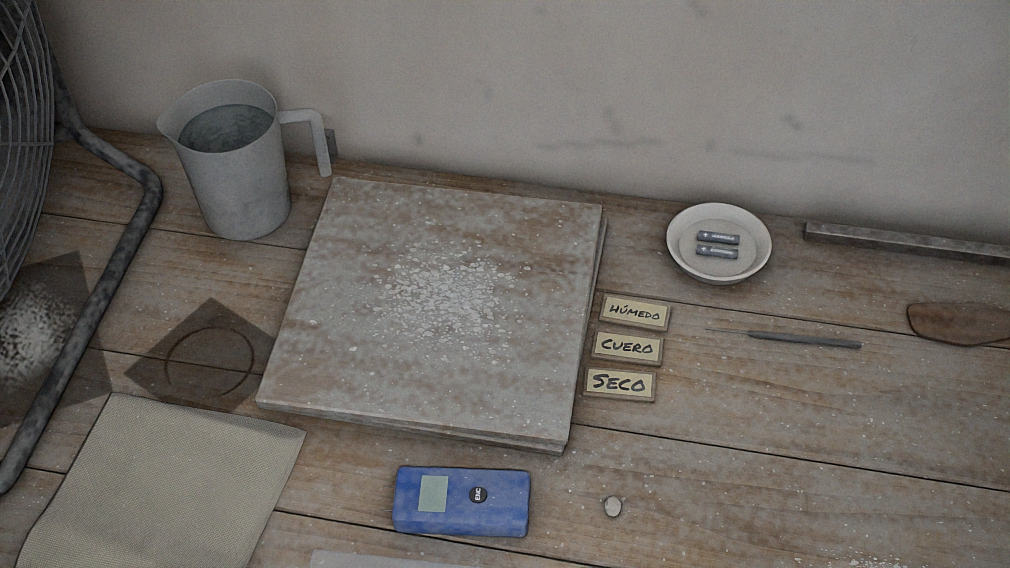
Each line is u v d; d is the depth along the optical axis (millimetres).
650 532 1052
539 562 1036
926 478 1084
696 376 1158
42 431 1126
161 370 1175
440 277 1213
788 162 1235
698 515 1062
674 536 1049
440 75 1237
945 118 1151
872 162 1213
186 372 1173
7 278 1162
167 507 1073
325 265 1226
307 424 1131
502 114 1263
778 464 1093
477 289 1202
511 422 1100
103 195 1330
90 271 1259
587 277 1209
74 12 1271
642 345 1176
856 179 1235
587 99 1223
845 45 1109
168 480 1091
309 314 1186
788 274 1237
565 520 1062
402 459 1105
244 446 1111
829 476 1084
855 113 1168
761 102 1181
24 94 1118
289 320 1181
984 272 1233
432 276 1214
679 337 1188
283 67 1273
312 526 1063
